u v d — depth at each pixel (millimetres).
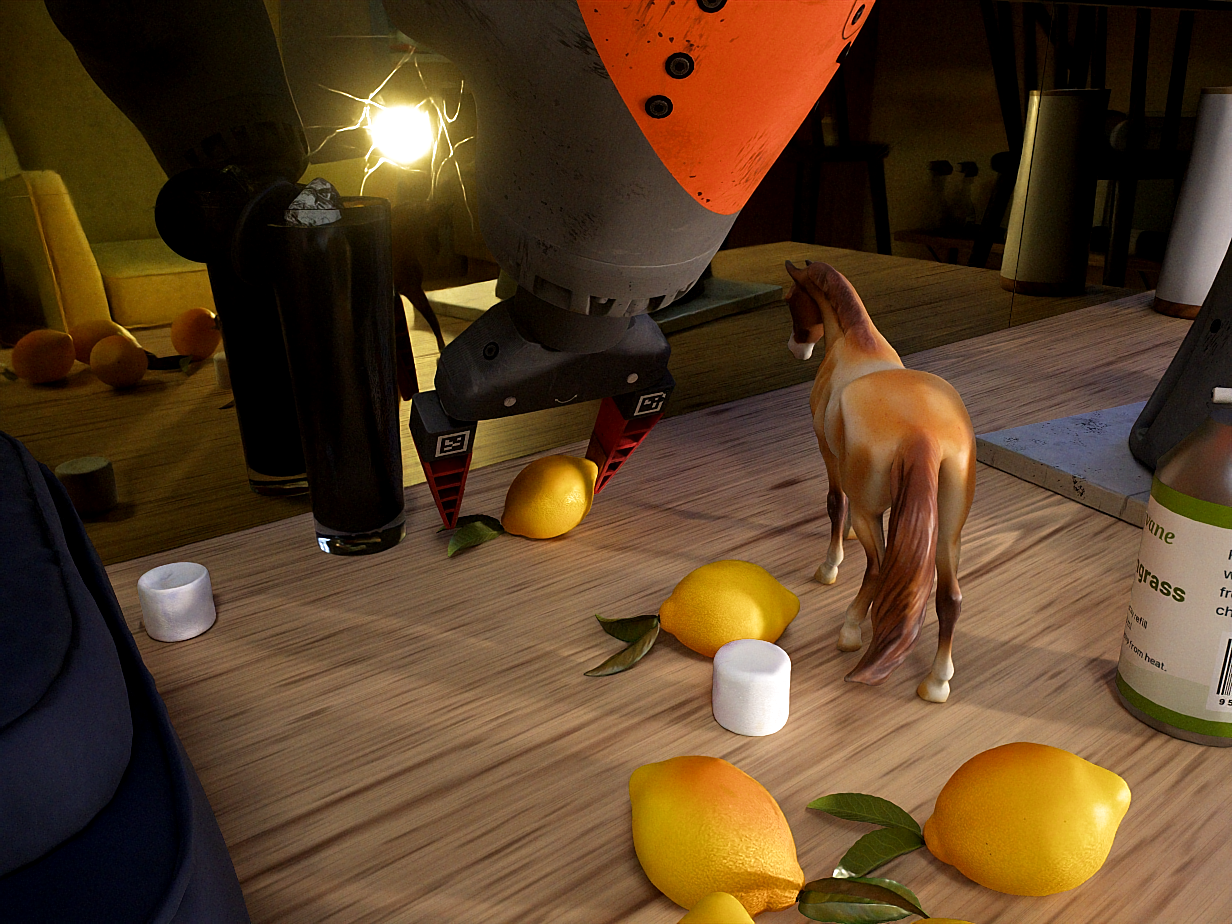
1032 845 288
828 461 481
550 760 373
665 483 632
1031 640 450
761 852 284
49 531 218
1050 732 387
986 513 583
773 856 285
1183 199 1033
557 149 319
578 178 326
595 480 550
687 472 650
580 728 391
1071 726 390
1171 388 628
